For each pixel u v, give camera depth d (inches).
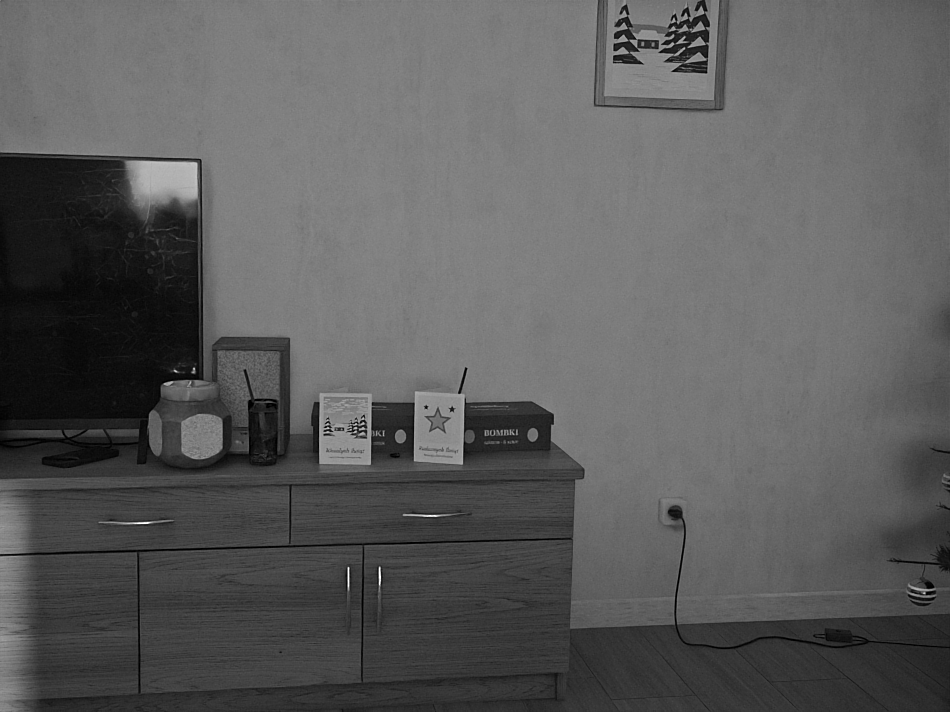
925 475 127.08
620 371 119.51
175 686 97.47
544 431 106.89
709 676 110.81
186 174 98.82
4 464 96.92
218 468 97.27
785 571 125.75
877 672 112.84
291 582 97.98
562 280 117.17
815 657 116.10
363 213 112.86
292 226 111.87
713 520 123.51
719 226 119.25
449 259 114.91
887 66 120.04
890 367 124.65
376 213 113.08
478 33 112.45
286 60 109.72
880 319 123.70
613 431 120.25
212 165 109.84
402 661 100.61
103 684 96.41
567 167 115.71
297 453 103.46
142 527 95.23
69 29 106.11
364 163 112.24
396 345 115.15
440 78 112.40
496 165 114.46
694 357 120.69
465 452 105.39
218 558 96.65
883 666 114.34
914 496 127.20
